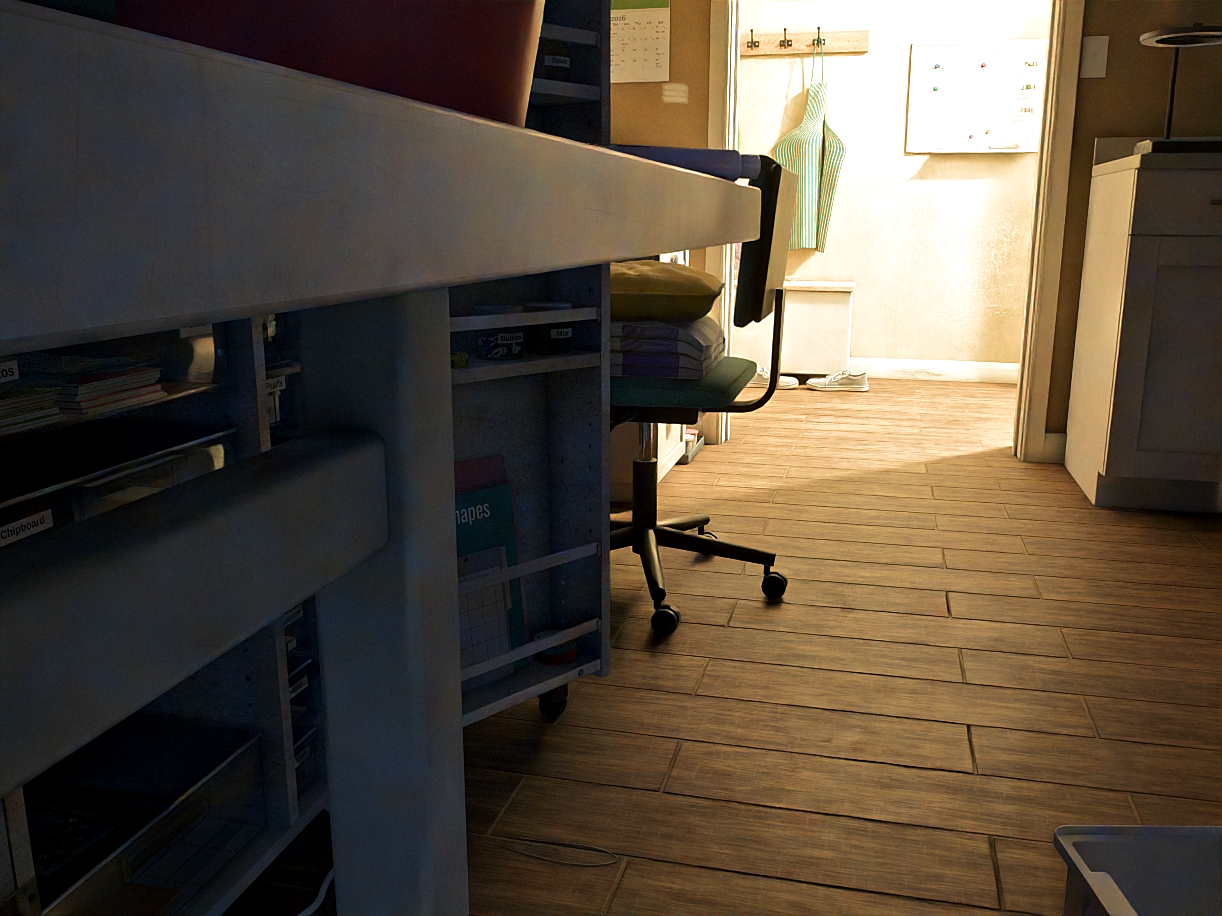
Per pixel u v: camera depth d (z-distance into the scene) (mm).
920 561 2357
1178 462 2672
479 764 1473
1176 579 2240
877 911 1160
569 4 1411
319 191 100
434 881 237
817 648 1876
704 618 2017
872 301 5037
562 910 1161
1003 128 4725
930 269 4941
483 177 141
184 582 150
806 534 2558
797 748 1520
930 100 4772
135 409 1087
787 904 1172
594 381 1494
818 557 2383
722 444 3580
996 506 2812
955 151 4738
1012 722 1599
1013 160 4750
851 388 4686
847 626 1978
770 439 3664
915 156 4848
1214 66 2986
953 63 4716
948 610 2063
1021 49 4636
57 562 130
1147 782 1426
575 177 182
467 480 1474
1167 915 974
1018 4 4607
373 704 227
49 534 141
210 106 83
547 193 167
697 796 1393
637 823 1330
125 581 138
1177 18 2983
